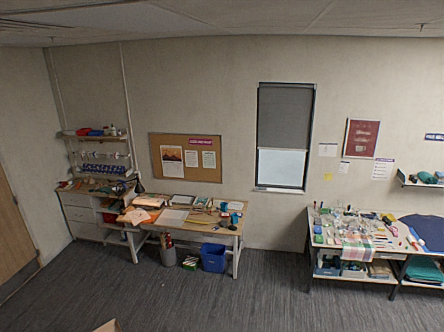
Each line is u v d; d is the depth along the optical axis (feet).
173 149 10.756
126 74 9.895
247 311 8.950
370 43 7.898
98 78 10.176
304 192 10.463
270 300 9.351
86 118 11.027
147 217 10.010
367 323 8.253
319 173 10.023
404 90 8.236
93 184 11.626
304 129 9.616
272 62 8.753
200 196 11.344
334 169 9.840
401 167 9.279
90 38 7.276
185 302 9.342
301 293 9.576
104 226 11.692
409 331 7.915
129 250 11.948
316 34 8.049
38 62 9.977
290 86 8.983
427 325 8.072
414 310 8.584
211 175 10.917
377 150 9.220
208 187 11.222
